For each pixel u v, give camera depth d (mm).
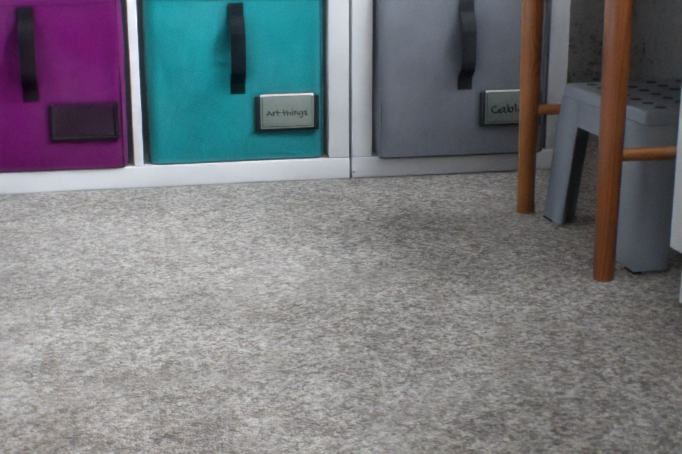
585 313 1461
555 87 2224
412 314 1460
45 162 2070
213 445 1107
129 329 1411
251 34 2091
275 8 2090
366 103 2162
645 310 1471
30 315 1461
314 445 1106
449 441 1114
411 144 2168
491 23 2133
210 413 1177
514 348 1347
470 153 2192
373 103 2170
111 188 2111
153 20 2052
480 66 2150
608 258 1574
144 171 2115
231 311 1473
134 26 2049
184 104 2099
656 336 1383
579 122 1794
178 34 2065
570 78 2439
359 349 1345
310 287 1564
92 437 1124
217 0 2065
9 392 1229
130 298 1523
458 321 1435
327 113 2166
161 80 2081
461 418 1163
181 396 1218
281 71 2117
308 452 1092
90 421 1159
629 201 1628
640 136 1600
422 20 2111
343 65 2136
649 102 1650
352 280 1593
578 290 1548
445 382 1251
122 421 1159
